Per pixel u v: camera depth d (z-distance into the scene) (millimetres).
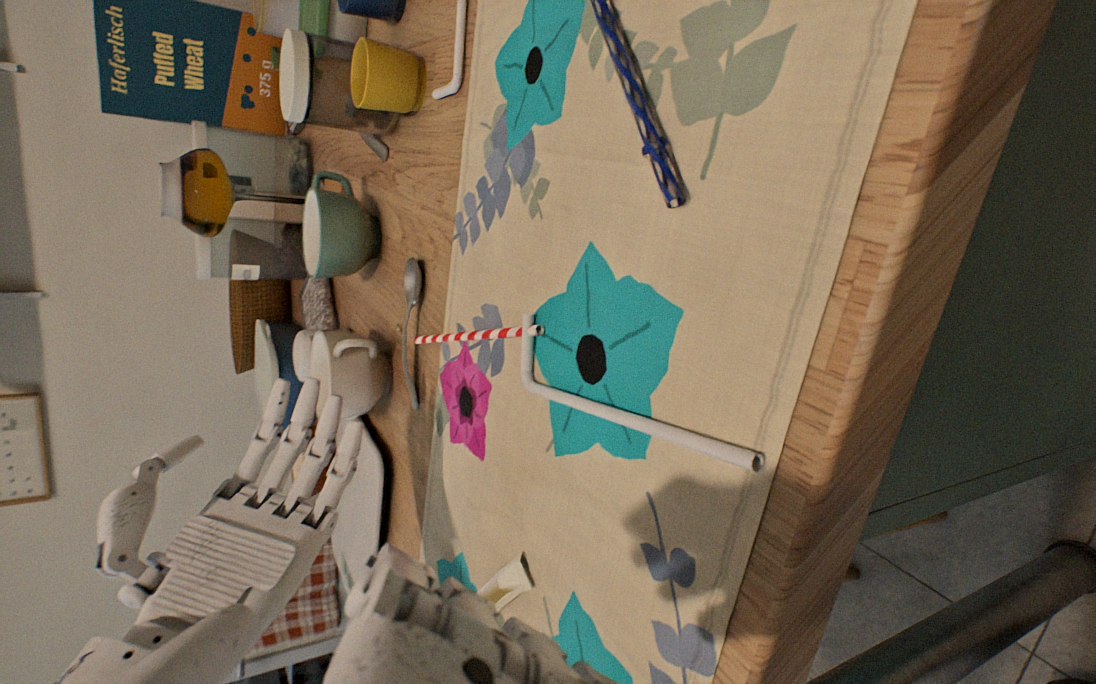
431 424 485
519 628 151
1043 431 377
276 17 682
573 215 302
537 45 326
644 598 264
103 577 1292
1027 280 288
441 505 470
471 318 411
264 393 921
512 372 362
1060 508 852
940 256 178
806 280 191
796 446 197
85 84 1007
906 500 305
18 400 1102
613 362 278
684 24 233
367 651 90
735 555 219
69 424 1163
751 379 211
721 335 222
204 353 1244
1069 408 388
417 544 524
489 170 380
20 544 1190
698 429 233
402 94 463
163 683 102
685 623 243
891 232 169
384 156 560
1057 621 860
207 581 331
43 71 976
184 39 940
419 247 496
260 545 350
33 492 1164
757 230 207
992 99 164
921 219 166
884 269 171
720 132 219
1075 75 244
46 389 1125
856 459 195
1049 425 379
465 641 101
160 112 962
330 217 542
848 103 177
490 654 102
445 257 449
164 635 299
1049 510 863
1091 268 325
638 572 267
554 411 323
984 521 934
